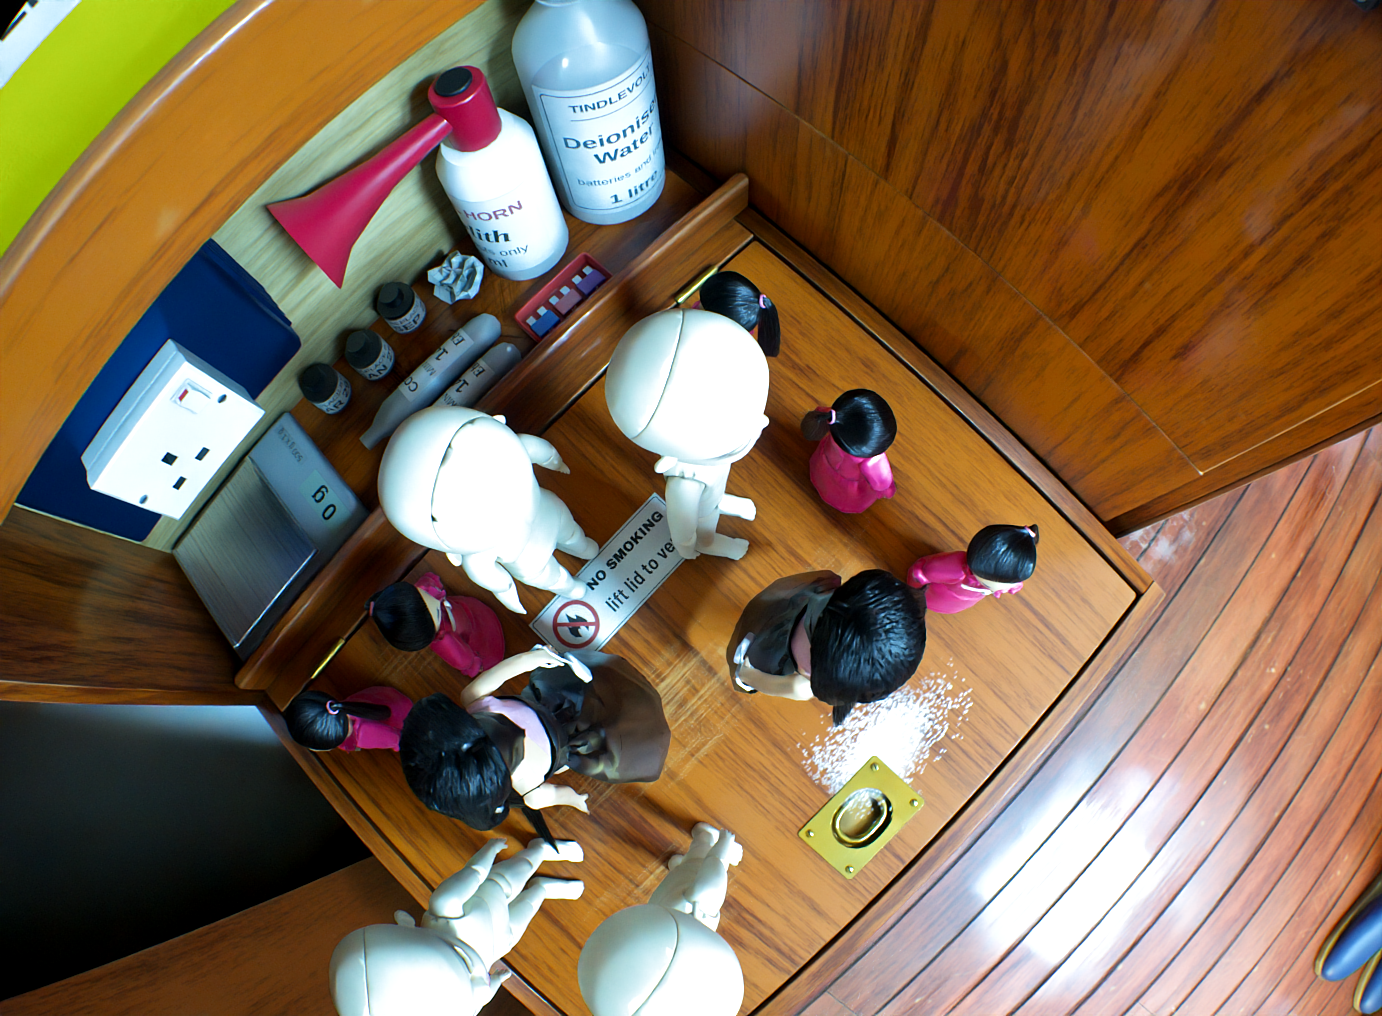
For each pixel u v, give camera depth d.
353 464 0.545
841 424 0.417
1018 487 0.549
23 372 0.121
